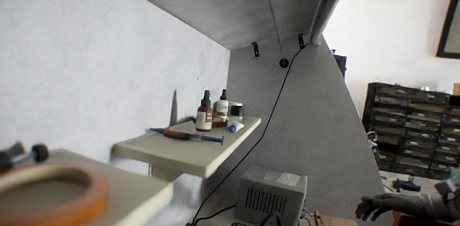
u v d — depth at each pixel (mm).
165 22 397
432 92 1253
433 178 1320
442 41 1311
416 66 1405
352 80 1562
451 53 1305
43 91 202
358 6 1469
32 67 186
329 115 763
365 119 1494
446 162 1278
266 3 433
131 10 305
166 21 400
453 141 1315
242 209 732
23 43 174
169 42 425
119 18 286
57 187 151
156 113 427
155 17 365
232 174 897
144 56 360
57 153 213
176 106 501
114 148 321
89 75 258
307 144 799
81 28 232
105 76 285
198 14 444
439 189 361
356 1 1467
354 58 1535
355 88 1563
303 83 775
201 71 604
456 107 1332
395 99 1478
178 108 512
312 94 771
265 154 849
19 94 179
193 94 579
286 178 748
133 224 141
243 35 658
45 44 194
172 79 463
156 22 371
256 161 862
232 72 843
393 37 1427
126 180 184
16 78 174
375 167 735
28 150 194
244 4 426
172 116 491
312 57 754
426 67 1385
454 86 1293
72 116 243
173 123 500
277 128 823
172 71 457
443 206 394
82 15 228
